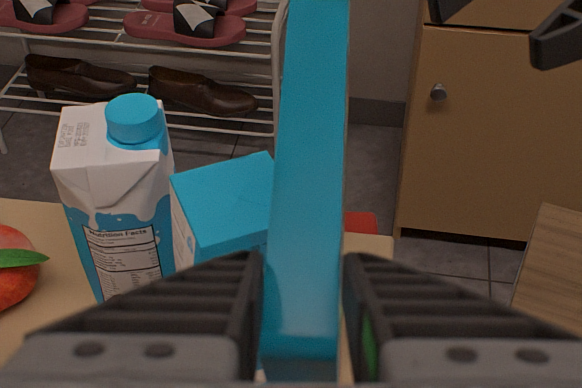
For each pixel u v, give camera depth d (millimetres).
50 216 539
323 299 168
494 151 1268
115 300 124
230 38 1404
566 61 237
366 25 1587
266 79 1737
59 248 516
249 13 1495
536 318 115
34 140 1748
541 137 1229
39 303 480
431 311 125
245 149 1712
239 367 107
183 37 1410
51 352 98
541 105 1184
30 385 83
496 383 93
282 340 165
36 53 1806
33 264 454
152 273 436
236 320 112
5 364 95
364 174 1642
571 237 706
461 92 1194
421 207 1395
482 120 1226
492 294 1384
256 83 1751
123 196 391
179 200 335
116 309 124
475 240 1488
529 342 103
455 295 135
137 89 1825
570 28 227
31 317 471
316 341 164
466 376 92
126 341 102
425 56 1158
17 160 1694
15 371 93
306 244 176
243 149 1712
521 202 1340
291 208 182
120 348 100
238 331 107
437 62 1162
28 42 1786
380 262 162
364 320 127
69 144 390
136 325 115
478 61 1147
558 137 1223
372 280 145
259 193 337
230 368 97
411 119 1251
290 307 168
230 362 98
